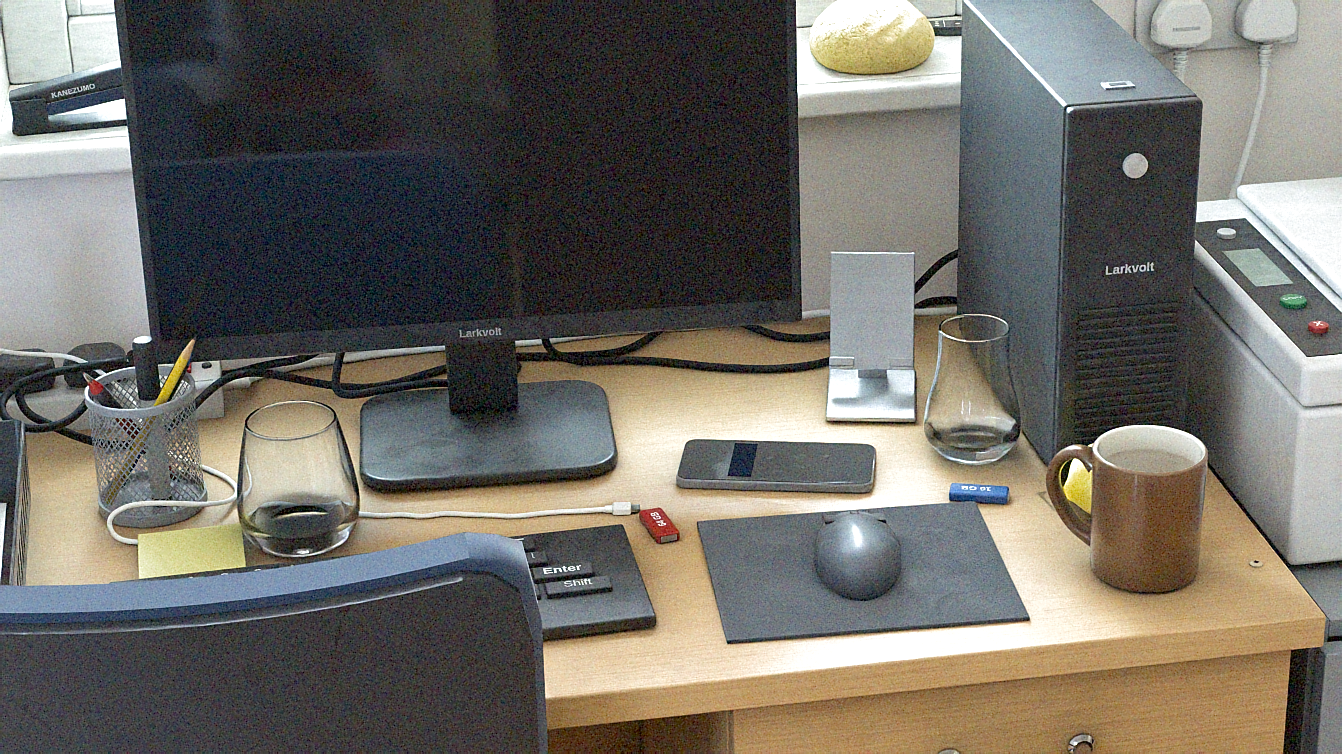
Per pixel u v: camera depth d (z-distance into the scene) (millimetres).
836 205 2281
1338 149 2335
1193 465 1810
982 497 1974
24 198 2163
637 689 1746
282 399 2184
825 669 1763
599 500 1999
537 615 1622
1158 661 1802
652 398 2165
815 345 2256
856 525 1867
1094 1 2243
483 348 2097
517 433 2081
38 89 2153
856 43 2231
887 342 2138
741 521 1954
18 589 1556
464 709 1613
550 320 2032
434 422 2104
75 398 2129
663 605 1848
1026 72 1973
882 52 2231
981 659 1779
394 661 1577
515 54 1957
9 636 1528
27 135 2161
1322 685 1882
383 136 1968
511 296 2021
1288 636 1811
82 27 2276
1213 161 2321
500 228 2002
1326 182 2173
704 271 2031
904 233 2301
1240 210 2164
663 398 2165
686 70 1975
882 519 1885
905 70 2256
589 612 1818
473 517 1979
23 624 1536
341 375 2225
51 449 2107
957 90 2229
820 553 1861
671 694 1751
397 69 1952
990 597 1839
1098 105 1881
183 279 1990
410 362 2246
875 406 2123
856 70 2241
